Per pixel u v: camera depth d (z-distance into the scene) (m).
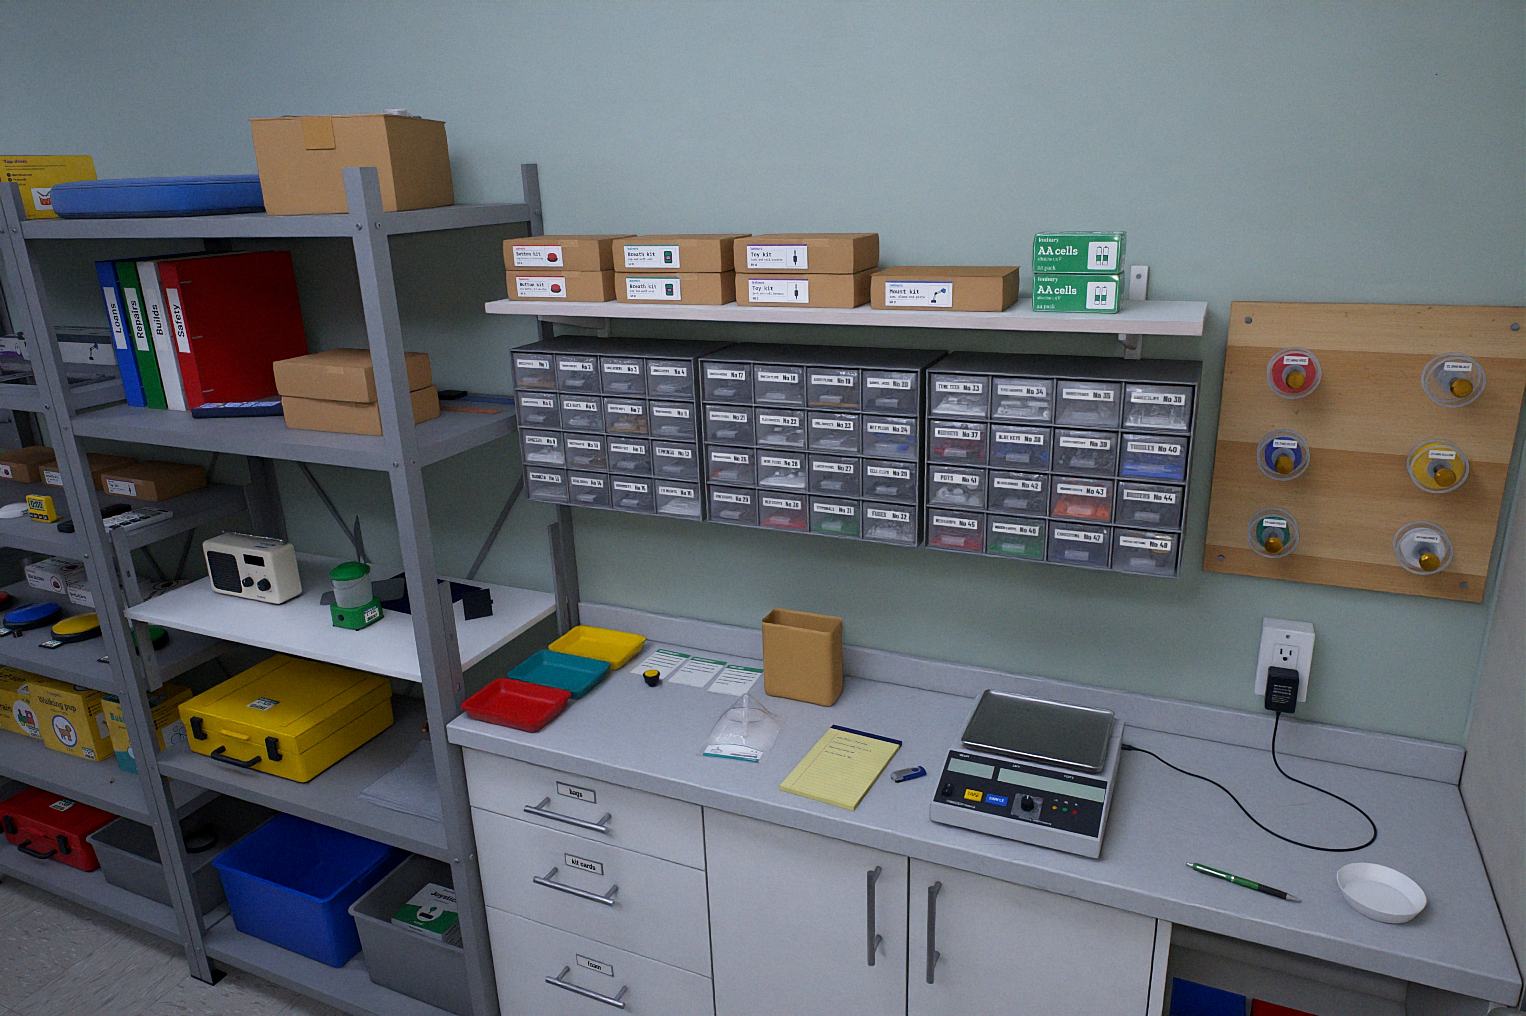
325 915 2.262
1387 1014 1.630
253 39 2.092
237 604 2.175
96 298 2.542
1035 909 1.455
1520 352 1.346
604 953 1.867
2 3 2.365
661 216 1.828
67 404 2.032
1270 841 1.432
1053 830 1.414
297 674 2.368
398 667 1.868
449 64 1.916
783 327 1.795
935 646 1.859
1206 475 1.575
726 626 2.025
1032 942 1.474
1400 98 1.334
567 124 1.851
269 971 2.320
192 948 2.428
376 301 1.586
